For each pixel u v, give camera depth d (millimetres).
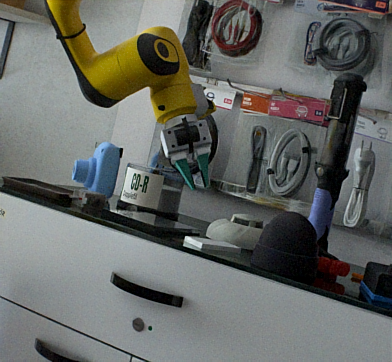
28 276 1504
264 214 1751
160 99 1477
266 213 1749
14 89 2177
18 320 1516
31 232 1502
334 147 1371
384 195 1615
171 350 1335
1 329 1540
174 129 1482
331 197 1390
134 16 1971
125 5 1988
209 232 1492
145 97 1920
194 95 1490
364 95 1642
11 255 1529
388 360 1146
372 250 1625
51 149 2095
